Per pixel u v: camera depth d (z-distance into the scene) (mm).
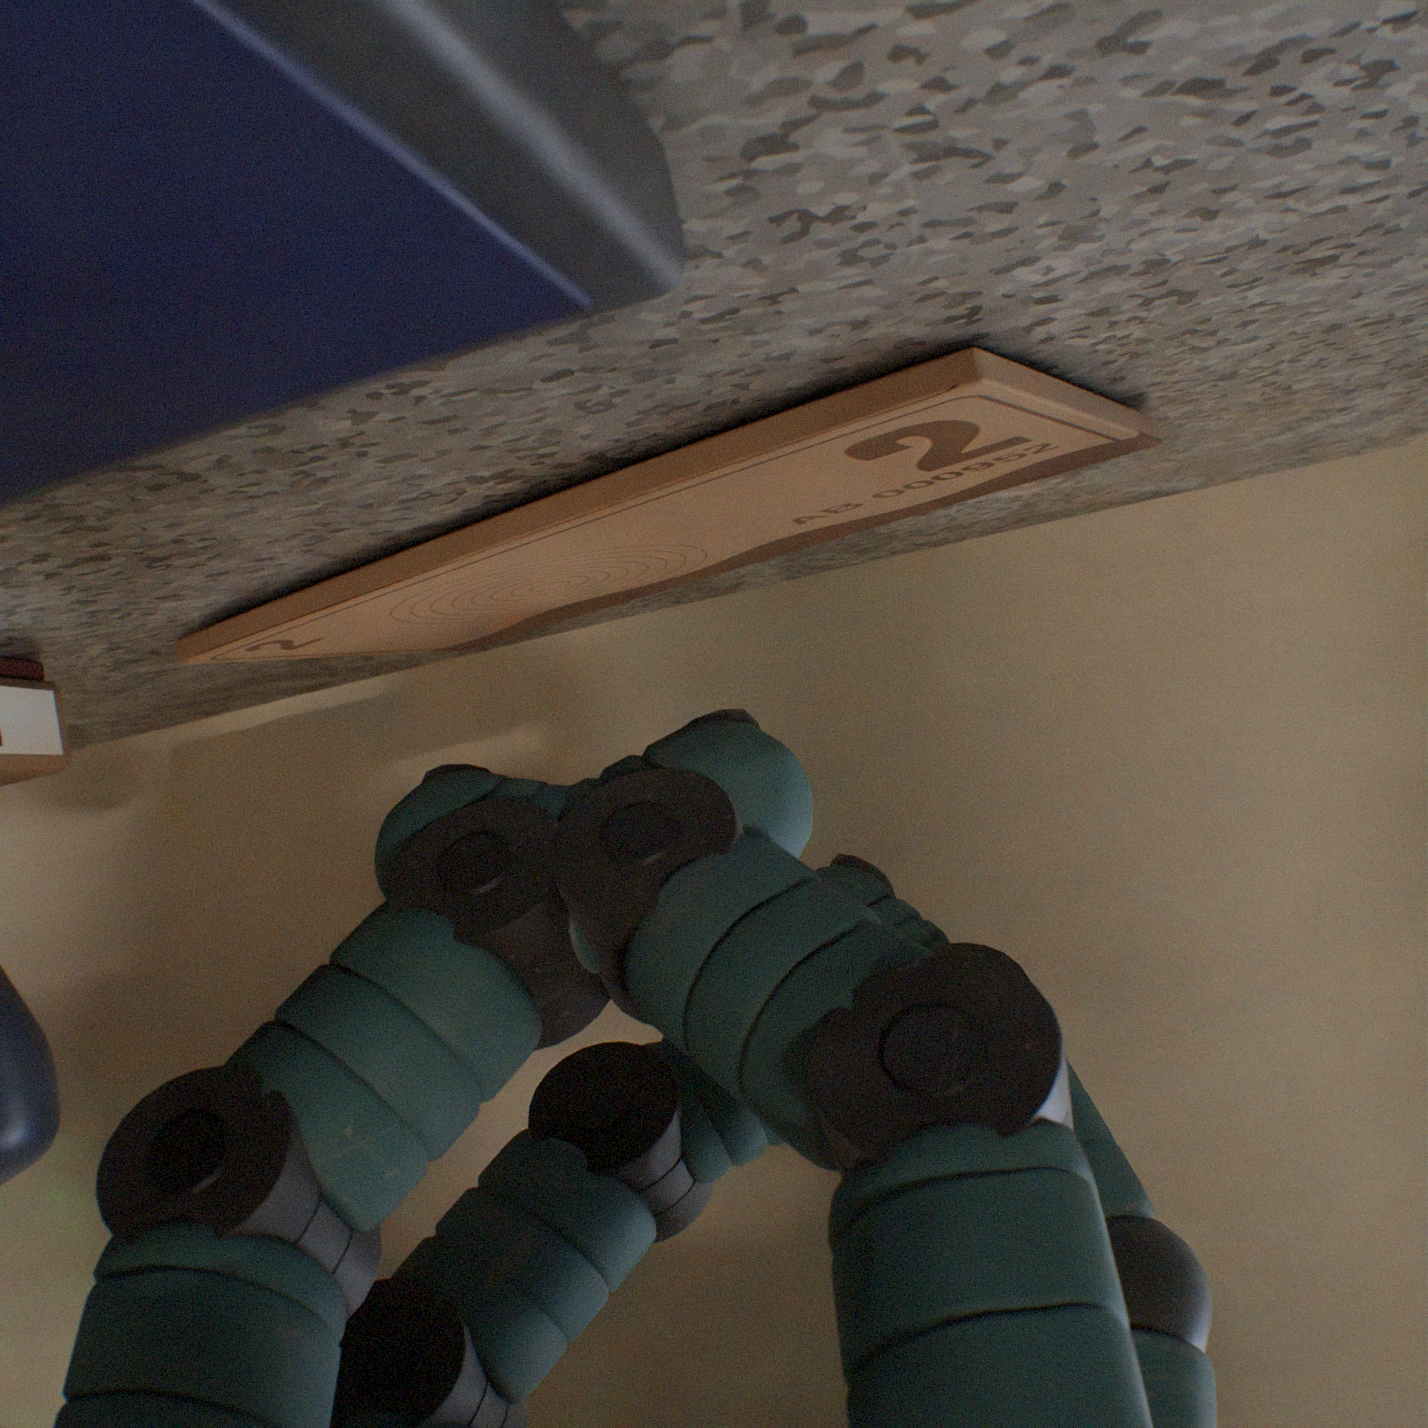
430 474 156
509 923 120
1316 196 116
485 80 54
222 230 59
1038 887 328
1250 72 89
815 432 153
